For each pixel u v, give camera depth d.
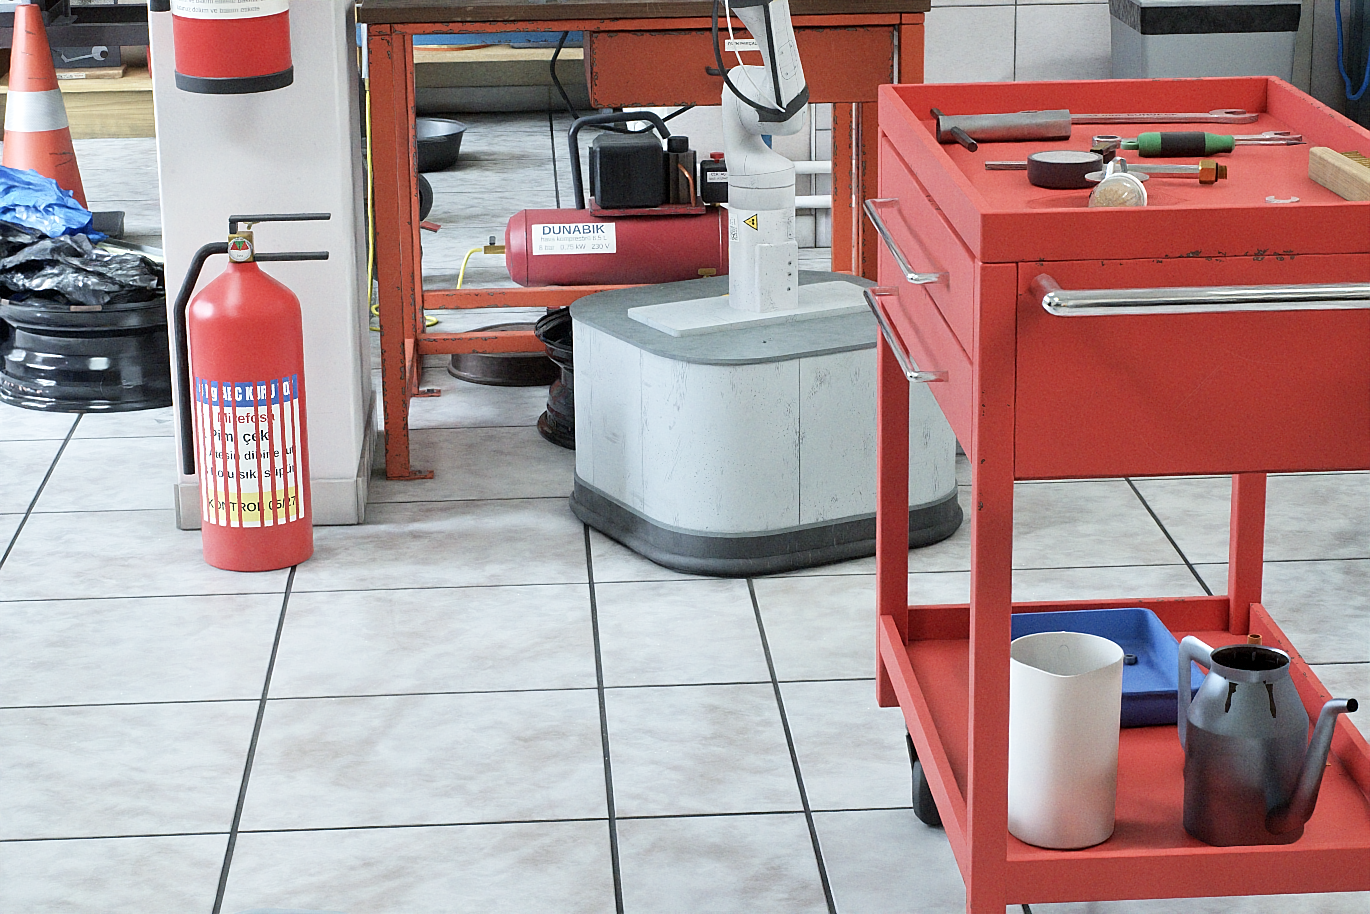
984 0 5.835
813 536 3.942
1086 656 2.587
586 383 4.092
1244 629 3.072
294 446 3.952
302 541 3.994
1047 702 2.498
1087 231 2.297
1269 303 2.249
